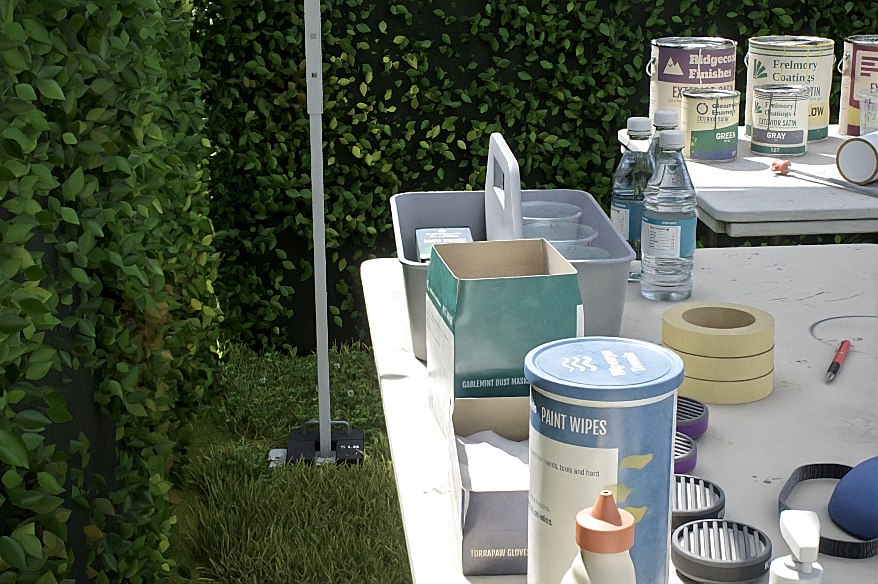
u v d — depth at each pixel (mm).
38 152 1590
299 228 3718
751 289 1832
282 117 3616
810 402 1441
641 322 1701
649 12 3672
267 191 3597
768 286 1845
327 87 3642
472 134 3691
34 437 1398
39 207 1478
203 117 3544
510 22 3644
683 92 2659
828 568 1097
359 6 3594
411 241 1859
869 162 2415
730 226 2270
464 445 1254
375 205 3743
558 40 3669
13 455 1158
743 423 1388
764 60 2790
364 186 3726
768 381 1455
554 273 1398
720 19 3695
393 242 3776
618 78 3694
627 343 986
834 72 3766
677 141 1740
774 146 2674
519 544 1083
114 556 2150
